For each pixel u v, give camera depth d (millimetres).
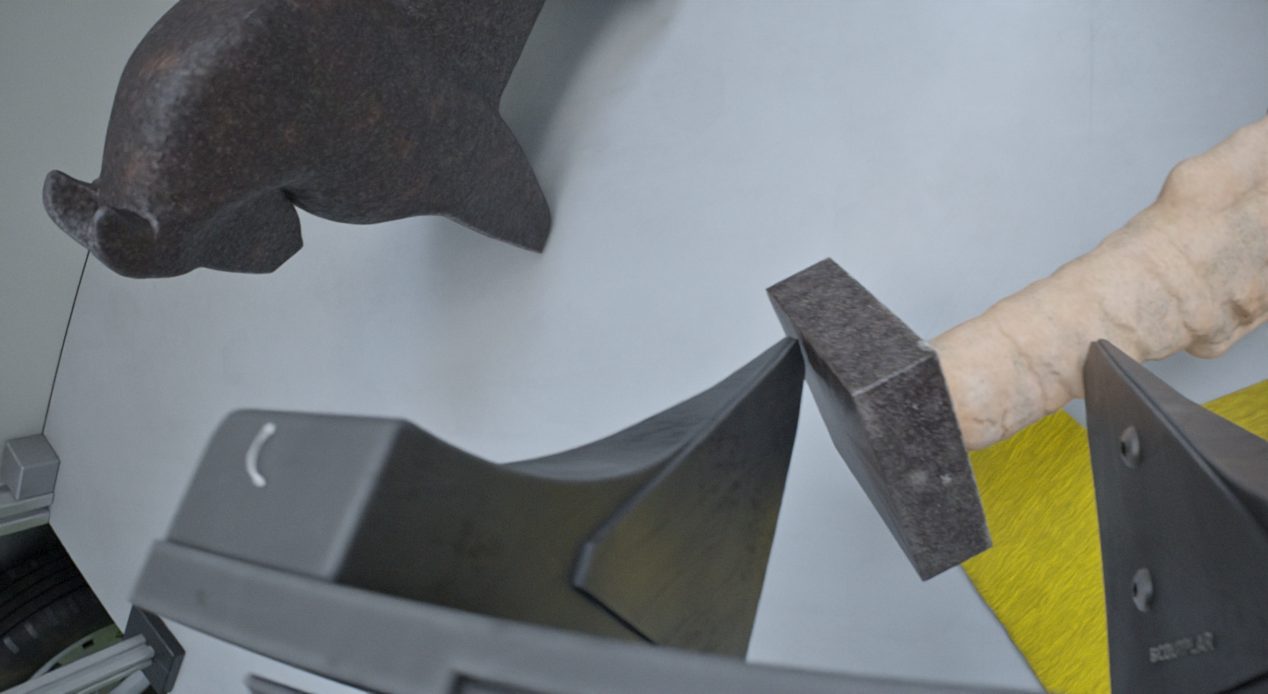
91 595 1023
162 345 464
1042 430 267
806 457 306
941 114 268
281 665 456
